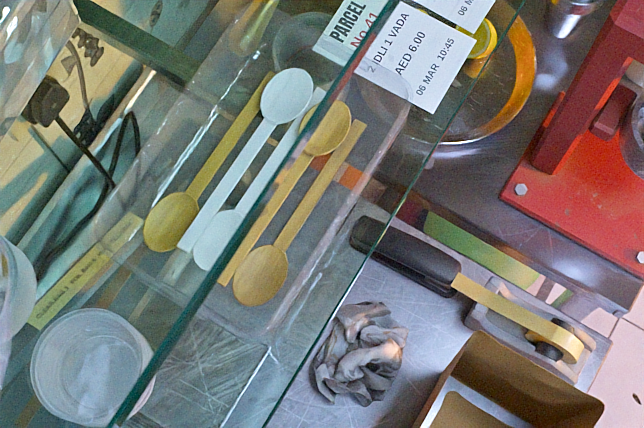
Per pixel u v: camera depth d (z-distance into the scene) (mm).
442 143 1113
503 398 1011
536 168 1114
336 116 552
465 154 1134
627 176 1111
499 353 841
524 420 1044
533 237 1105
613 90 956
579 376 1058
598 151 1120
